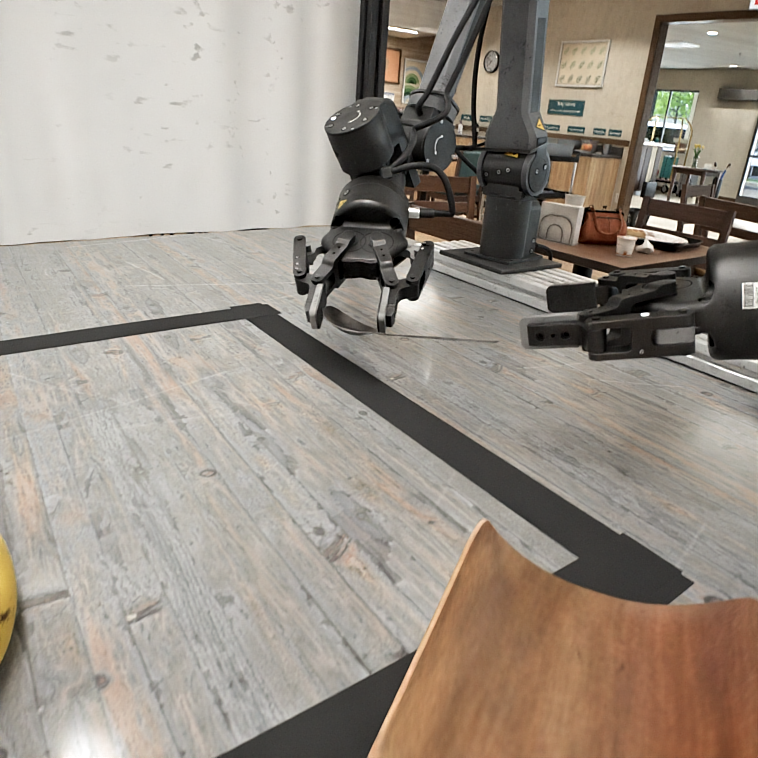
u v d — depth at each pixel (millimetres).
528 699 224
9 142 826
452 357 572
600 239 2012
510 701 221
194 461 376
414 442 418
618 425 464
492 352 592
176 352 536
